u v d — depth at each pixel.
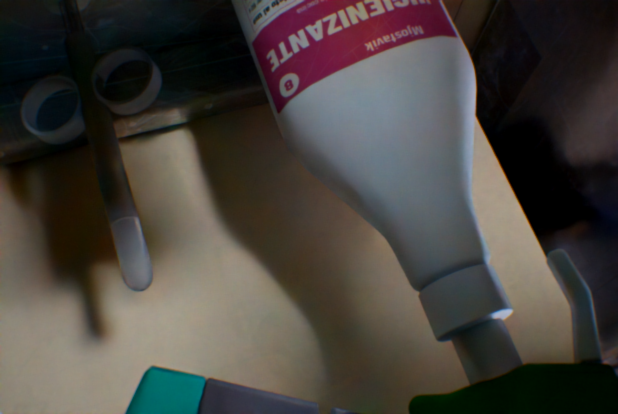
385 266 0.402
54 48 0.386
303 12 0.322
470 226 0.295
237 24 0.419
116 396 0.357
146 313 0.377
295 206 0.412
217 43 0.423
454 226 0.295
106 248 0.389
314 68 0.312
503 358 0.276
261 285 0.390
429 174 0.299
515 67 2.032
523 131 2.079
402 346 0.384
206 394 0.057
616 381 0.264
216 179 0.414
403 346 0.384
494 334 0.280
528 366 0.272
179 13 0.394
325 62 0.311
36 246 0.386
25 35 0.370
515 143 2.138
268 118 0.435
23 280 0.377
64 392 0.355
